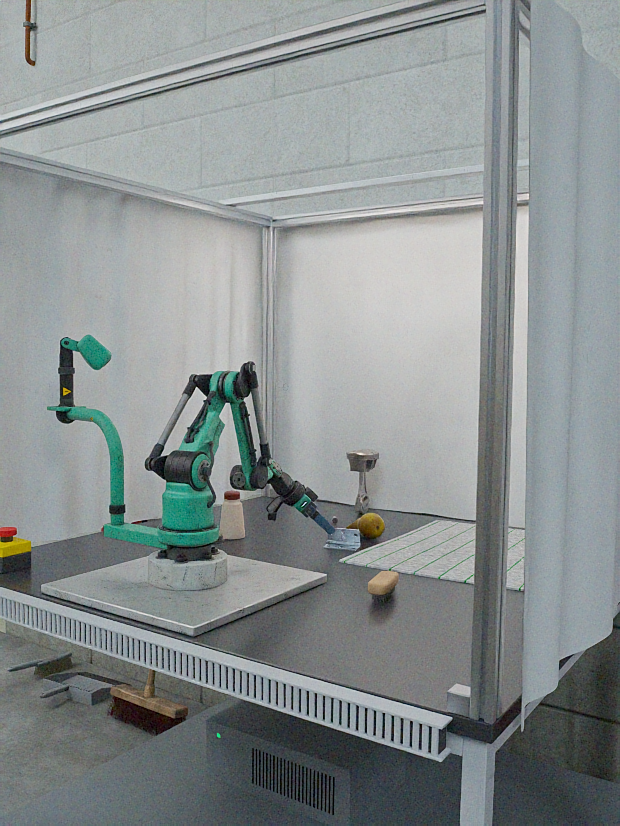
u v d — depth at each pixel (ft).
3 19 10.709
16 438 5.613
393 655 3.645
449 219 6.822
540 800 5.774
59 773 7.451
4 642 10.915
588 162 3.548
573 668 6.588
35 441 5.754
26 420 5.701
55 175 5.585
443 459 6.965
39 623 4.316
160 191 6.422
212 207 6.994
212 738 6.033
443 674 3.424
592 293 3.626
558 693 6.670
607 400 3.789
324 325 7.633
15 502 5.636
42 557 5.347
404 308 7.084
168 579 4.453
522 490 6.516
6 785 7.202
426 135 7.144
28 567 5.080
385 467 7.250
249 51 3.451
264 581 4.663
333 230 7.515
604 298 3.713
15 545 4.986
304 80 7.880
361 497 7.012
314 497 5.616
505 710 3.064
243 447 5.084
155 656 3.811
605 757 6.458
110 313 6.283
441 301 6.907
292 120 7.986
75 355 5.971
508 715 3.082
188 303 7.044
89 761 7.697
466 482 6.826
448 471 6.936
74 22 9.852
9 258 5.462
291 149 8.010
